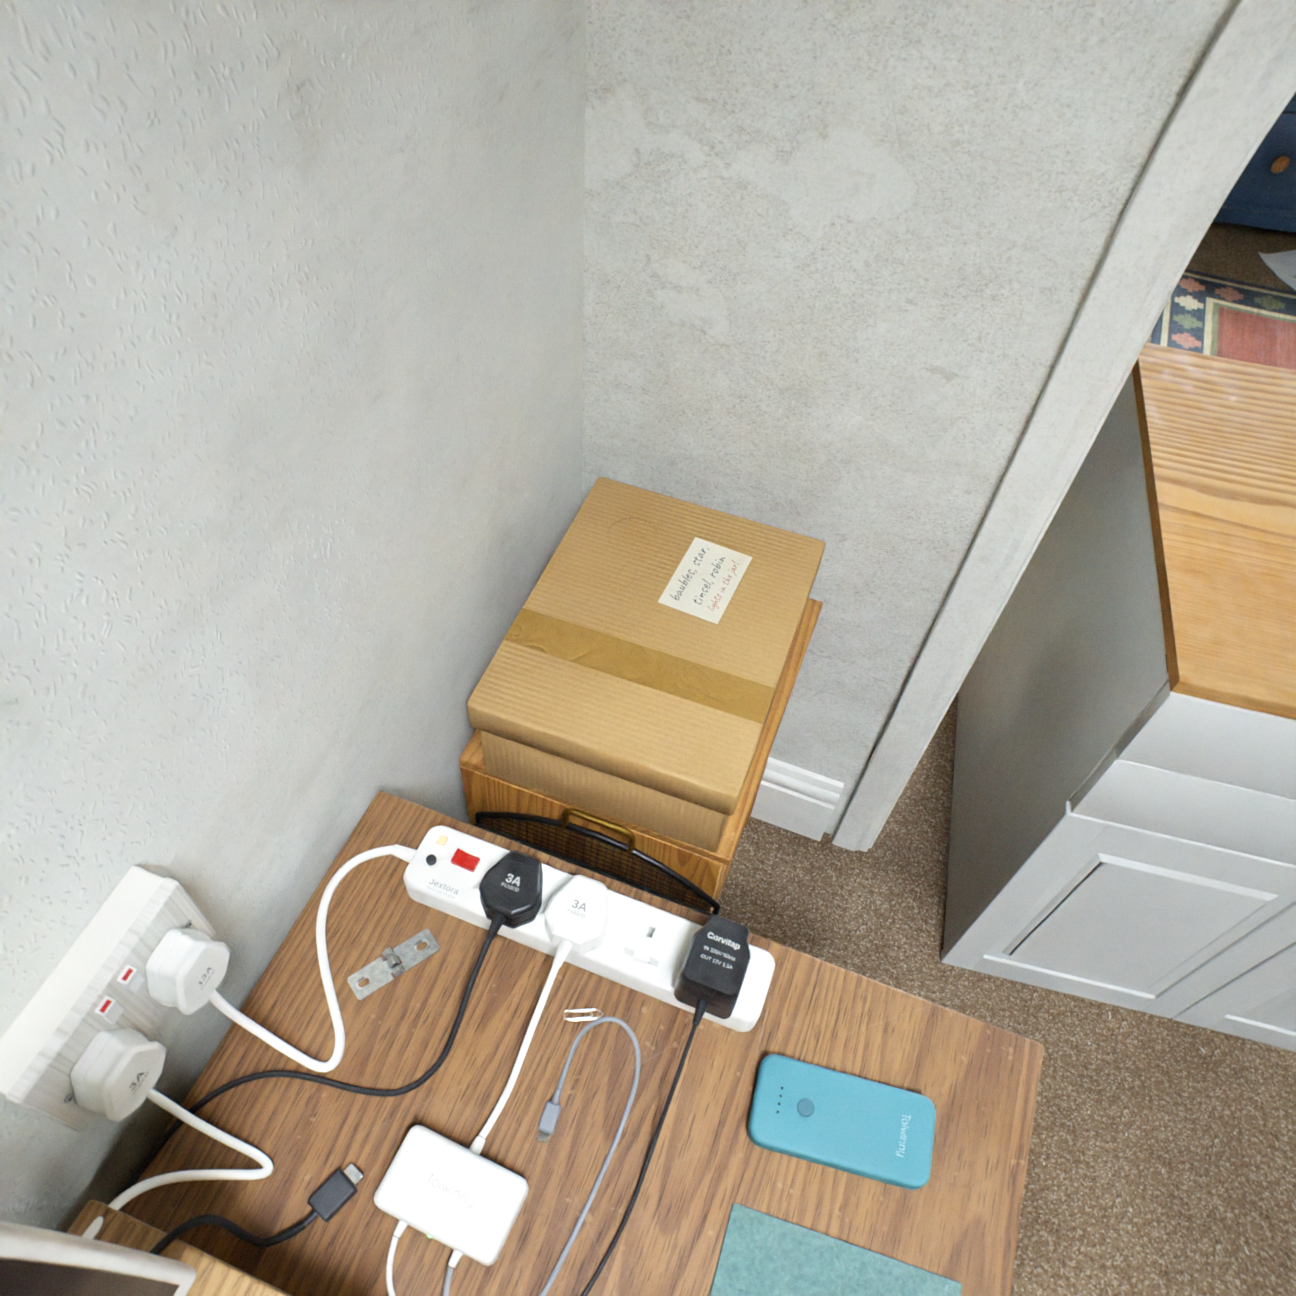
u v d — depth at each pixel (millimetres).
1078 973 1507
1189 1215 1378
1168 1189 1395
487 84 719
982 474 1045
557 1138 721
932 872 1681
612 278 1031
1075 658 1280
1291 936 1264
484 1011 774
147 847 630
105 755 562
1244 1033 1516
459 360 829
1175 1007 1506
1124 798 1124
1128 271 816
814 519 1180
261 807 757
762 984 765
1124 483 1239
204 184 488
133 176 446
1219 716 979
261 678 696
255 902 798
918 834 1724
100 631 525
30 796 514
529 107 795
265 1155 697
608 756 930
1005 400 969
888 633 1281
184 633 596
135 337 480
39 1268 363
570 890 775
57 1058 550
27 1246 352
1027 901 1360
